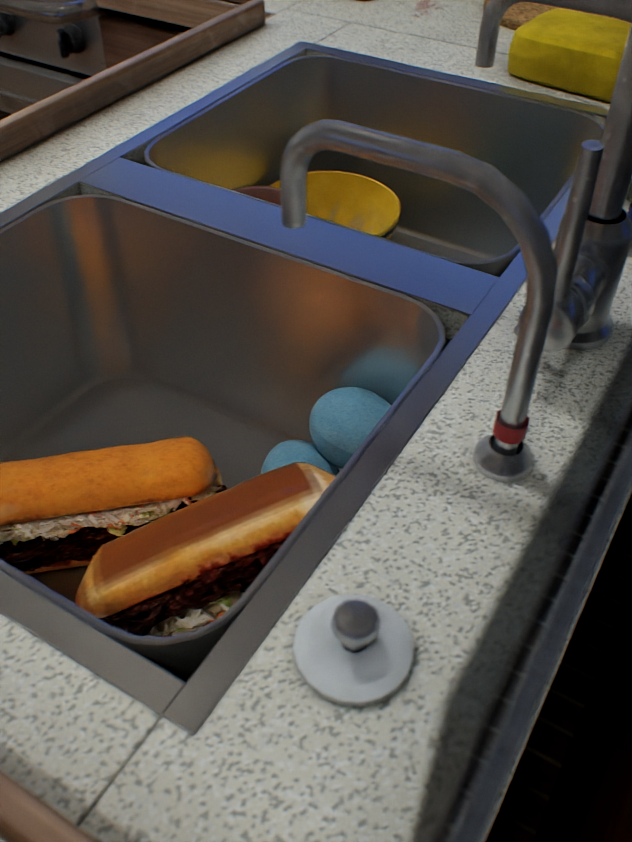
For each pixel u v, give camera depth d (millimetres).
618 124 415
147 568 480
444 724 322
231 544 482
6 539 534
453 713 325
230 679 334
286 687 333
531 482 415
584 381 472
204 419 689
